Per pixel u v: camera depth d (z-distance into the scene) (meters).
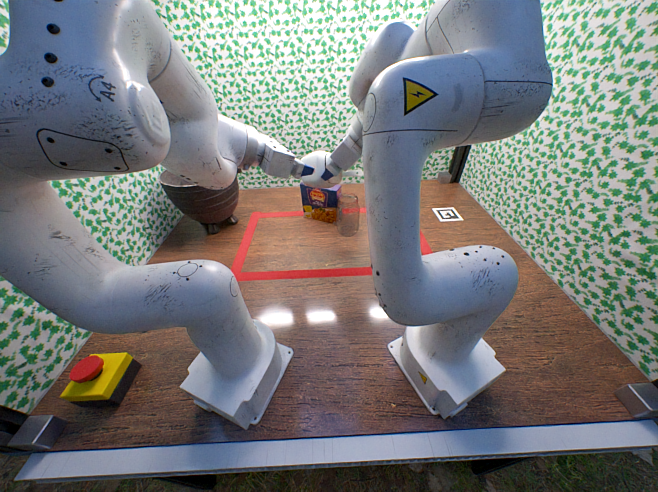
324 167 0.536
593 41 0.476
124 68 0.162
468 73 0.191
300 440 0.374
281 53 0.729
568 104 0.531
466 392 0.349
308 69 0.757
